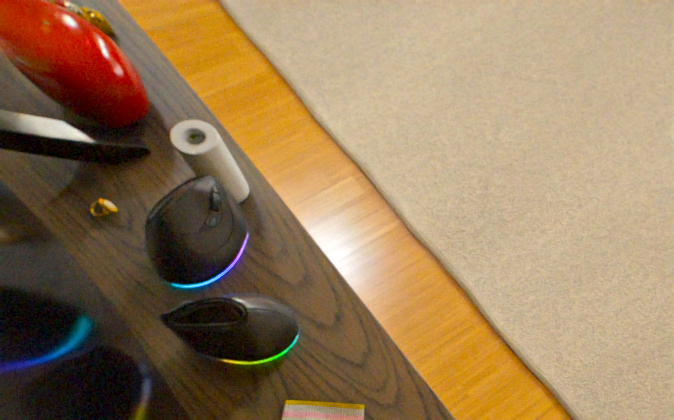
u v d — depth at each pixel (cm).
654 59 150.0
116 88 63.8
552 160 136.8
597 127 141.1
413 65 145.4
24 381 29.2
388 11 151.1
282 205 65.4
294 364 58.4
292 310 60.6
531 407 114.5
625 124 141.9
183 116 68.9
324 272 62.5
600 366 117.8
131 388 41.0
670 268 127.4
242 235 62.1
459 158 135.7
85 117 65.6
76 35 63.1
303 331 59.8
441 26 150.5
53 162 65.3
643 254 128.4
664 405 115.4
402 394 57.8
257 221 64.4
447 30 150.2
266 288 61.4
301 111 139.0
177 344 58.6
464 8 153.1
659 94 145.9
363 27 148.8
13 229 47.2
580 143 139.1
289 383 57.7
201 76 140.4
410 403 57.5
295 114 138.6
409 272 124.5
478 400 114.5
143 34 72.2
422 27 150.0
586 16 154.2
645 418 114.1
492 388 115.6
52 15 63.3
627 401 115.2
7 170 64.4
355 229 127.8
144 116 66.9
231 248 60.9
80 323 41.9
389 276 123.9
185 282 59.9
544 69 147.2
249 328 54.2
